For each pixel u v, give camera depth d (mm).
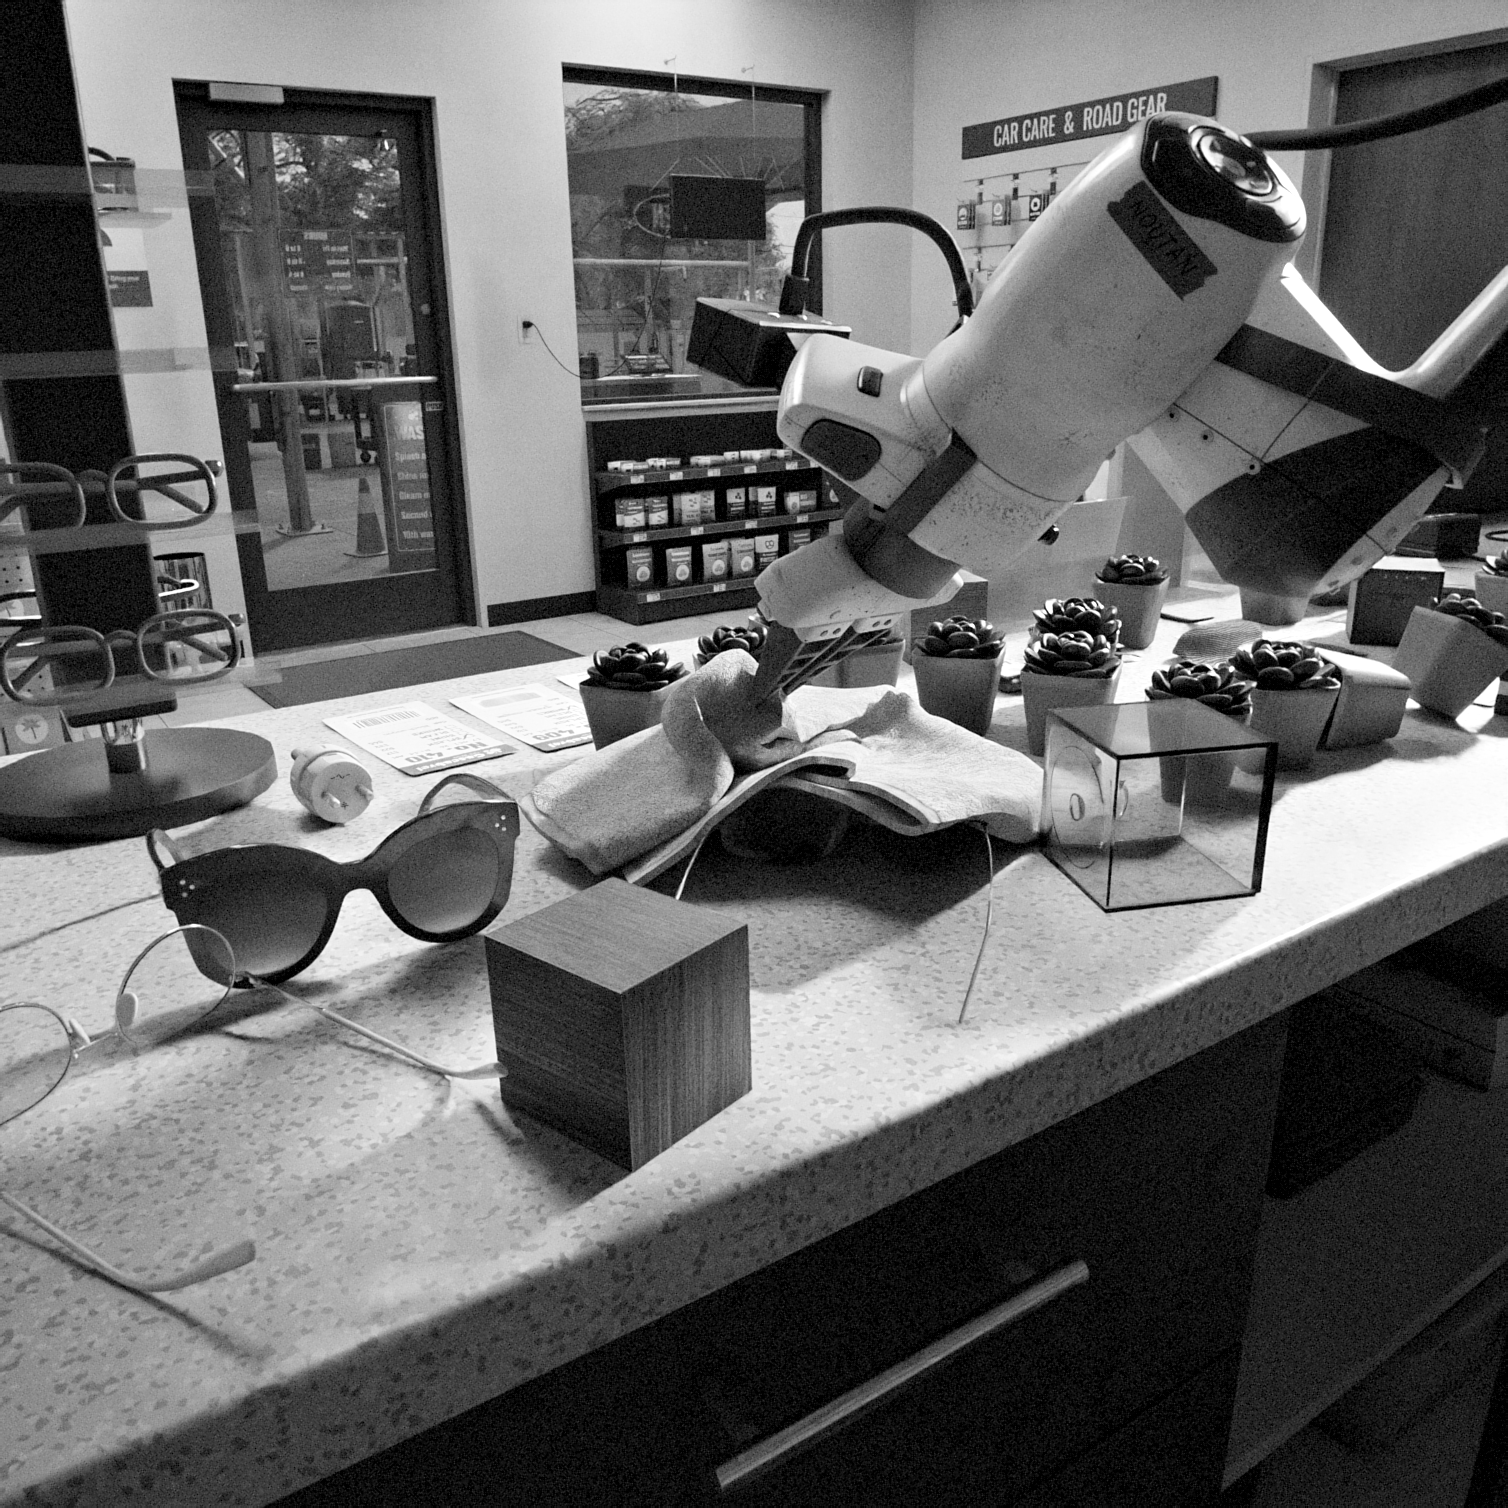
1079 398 468
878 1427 499
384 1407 337
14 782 732
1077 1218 541
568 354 5409
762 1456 398
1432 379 478
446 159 4915
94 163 711
